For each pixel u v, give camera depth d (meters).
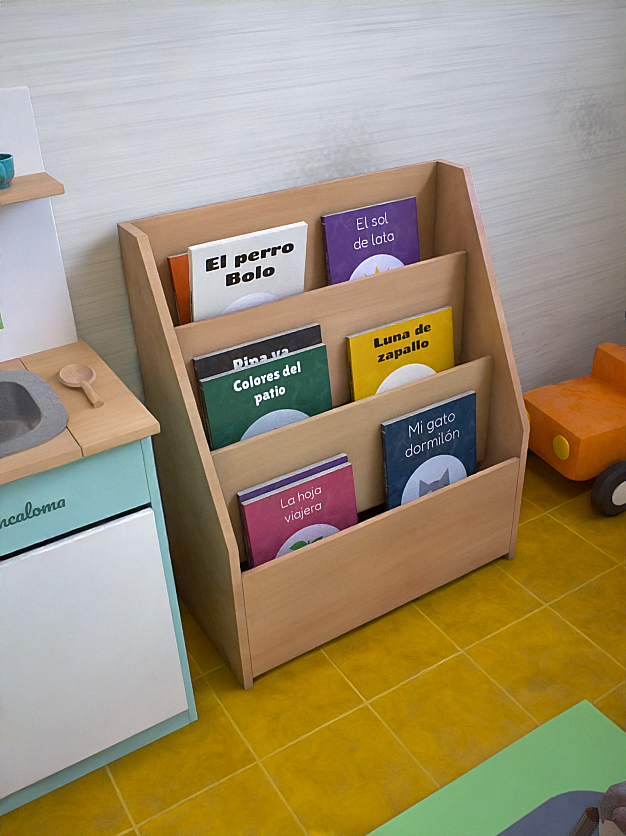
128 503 1.038
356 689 1.331
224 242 1.150
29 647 1.036
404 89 1.353
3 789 1.116
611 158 1.692
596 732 1.232
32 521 0.975
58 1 1.024
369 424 1.348
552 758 1.197
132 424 0.991
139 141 1.157
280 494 1.273
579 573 1.548
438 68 1.370
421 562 1.440
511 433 1.464
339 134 1.325
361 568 1.359
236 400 1.250
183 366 1.145
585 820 0.927
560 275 1.765
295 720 1.282
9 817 1.152
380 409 1.346
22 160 1.053
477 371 1.434
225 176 1.251
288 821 1.134
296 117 1.271
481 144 1.491
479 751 1.220
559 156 1.609
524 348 1.806
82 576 1.032
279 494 1.272
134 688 1.166
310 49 1.234
